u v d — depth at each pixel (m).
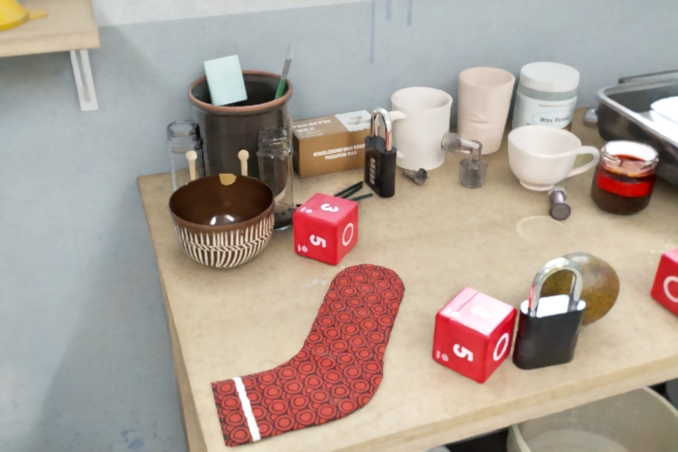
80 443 1.287
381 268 0.861
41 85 0.962
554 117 1.126
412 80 1.147
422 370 0.723
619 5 1.209
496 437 1.694
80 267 1.114
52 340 1.162
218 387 0.697
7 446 1.237
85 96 0.969
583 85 1.267
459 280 0.850
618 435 1.413
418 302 0.815
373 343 0.750
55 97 0.975
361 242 0.918
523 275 0.859
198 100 0.923
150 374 1.263
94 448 1.304
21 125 0.979
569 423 1.443
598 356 0.741
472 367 0.701
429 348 0.751
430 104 1.102
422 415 0.673
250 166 0.949
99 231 1.095
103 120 1.012
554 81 1.099
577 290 0.693
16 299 1.105
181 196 0.871
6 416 1.206
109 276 1.139
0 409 1.195
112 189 1.068
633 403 1.363
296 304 0.812
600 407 1.408
